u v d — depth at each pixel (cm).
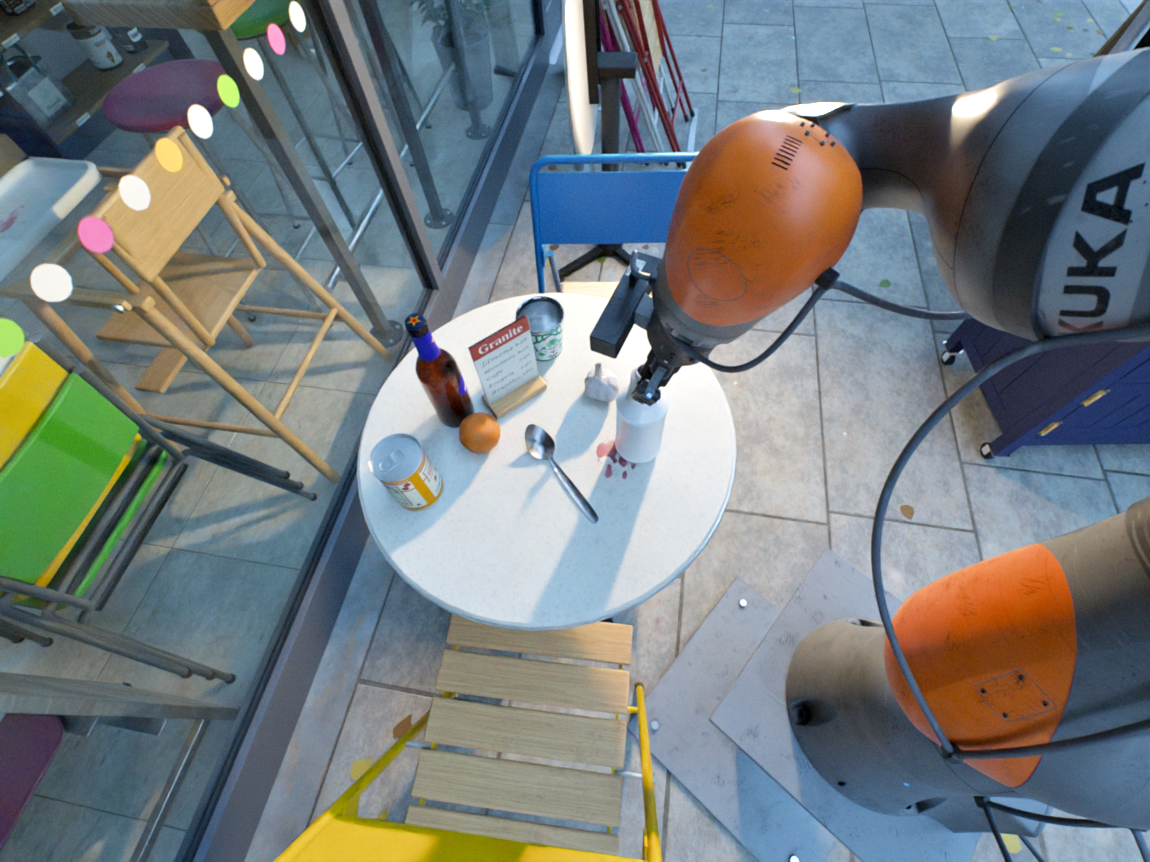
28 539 85.7
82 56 277.8
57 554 92.2
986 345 155.3
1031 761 37.4
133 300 106.6
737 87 267.7
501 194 231.4
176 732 130.0
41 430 82.8
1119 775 35.3
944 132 30.8
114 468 99.7
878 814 68.2
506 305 98.4
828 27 295.3
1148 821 36.4
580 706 88.1
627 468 80.4
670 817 117.9
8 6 227.8
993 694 37.3
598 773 83.4
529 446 82.0
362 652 137.8
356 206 231.0
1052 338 27.1
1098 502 150.7
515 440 83.6
